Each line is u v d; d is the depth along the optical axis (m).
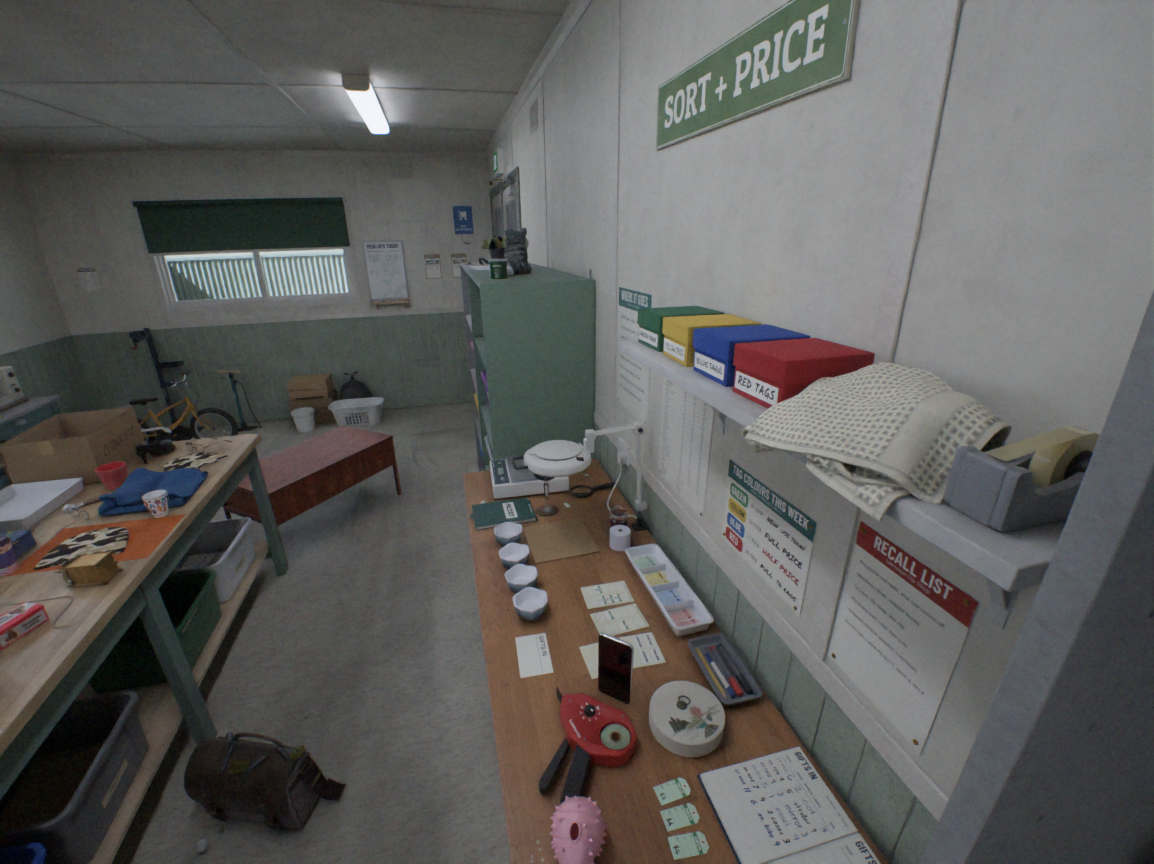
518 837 0.821
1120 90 0.426
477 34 2.096
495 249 2.822
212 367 5.155
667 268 1.376
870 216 0.711
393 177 4.975
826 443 0.529
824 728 0.920
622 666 1.030
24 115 2.984
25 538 1.663
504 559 1.466
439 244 5.306
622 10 1.473
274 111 3.239
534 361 2.078
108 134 3.647
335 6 1.792
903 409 0.496
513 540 1.587
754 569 1.106
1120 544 0.162
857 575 0.808
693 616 1.300
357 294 5.267
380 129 3.541
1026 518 0.402
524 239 2.413
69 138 3.698
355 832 1.628
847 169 0.741
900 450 0.475
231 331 5.085
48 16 1.721
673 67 1.216
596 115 1.801
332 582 2.858
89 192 4.388
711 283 1.160
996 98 0.529
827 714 0.908
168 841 1.588
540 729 1.009
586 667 1.156
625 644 1.005
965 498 0.428
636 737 0.989
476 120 3.684
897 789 0.760
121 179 4.418
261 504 2.744
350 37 2.083
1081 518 0.172
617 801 0.874
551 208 2.643
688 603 1.326
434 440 4.852
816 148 0.796
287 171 4.733
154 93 2.720
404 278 5.328
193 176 4.554
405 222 5.150
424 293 5.440
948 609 0.653
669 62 1.233
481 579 1.461
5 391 3.609
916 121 0.618
